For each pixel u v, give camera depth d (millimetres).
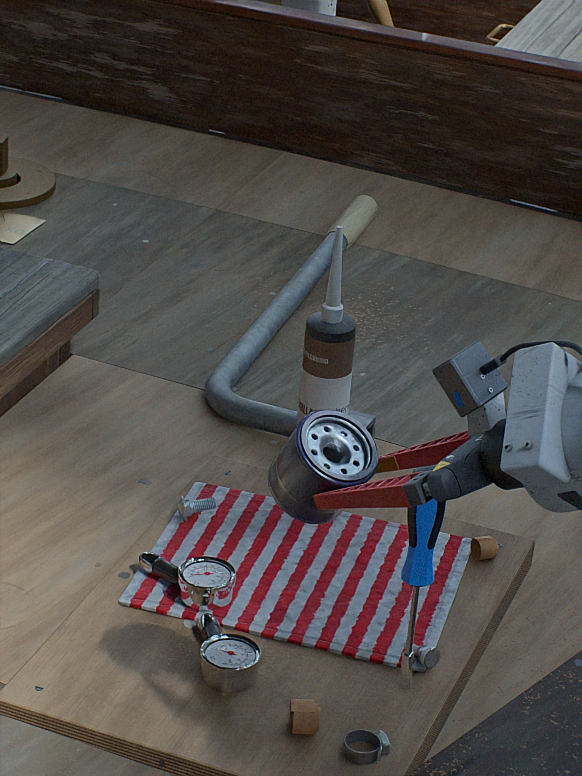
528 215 2846
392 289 2583
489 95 2873
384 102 2939
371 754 1680
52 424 2190
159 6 3012
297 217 2760
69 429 2184
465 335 2486
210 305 2490
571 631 1941
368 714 1744
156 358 2351
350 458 1572
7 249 2334
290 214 2767
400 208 2822
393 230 2751
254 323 2396
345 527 2005
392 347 2436
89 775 1674
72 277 2279
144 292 2506
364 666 1806
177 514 2006
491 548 1968
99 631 1826
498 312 2554
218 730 1709
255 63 2992
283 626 1844
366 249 2686
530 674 1871
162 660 1793
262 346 2367
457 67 2873
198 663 1793
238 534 1979
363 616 1867
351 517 2024
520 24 3783
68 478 2092
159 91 3074
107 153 2912
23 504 2039
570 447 1374
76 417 2209
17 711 1724
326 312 1918
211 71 3026
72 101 3130
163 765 1686
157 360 2347
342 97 2962
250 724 1720
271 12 2940
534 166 2893
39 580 1920
